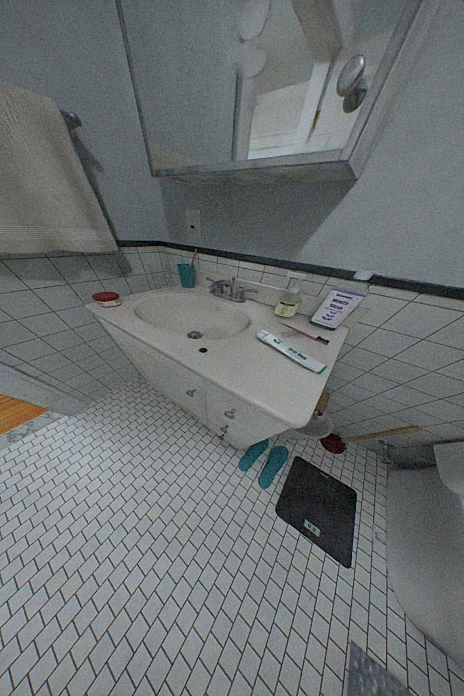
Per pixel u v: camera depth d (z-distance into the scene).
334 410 0.845
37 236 0.426
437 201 0.296
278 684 0.419
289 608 0.505
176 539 0.600
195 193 0.520
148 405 1.027
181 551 0.579
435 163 0.274
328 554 0.583
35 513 0.628
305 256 0.467
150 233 0.701
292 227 0.439
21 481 0.699
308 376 0.324
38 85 0.361
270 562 0.573
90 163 0.475
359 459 0.860
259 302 0.636
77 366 0.806
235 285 0.645
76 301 0.644
